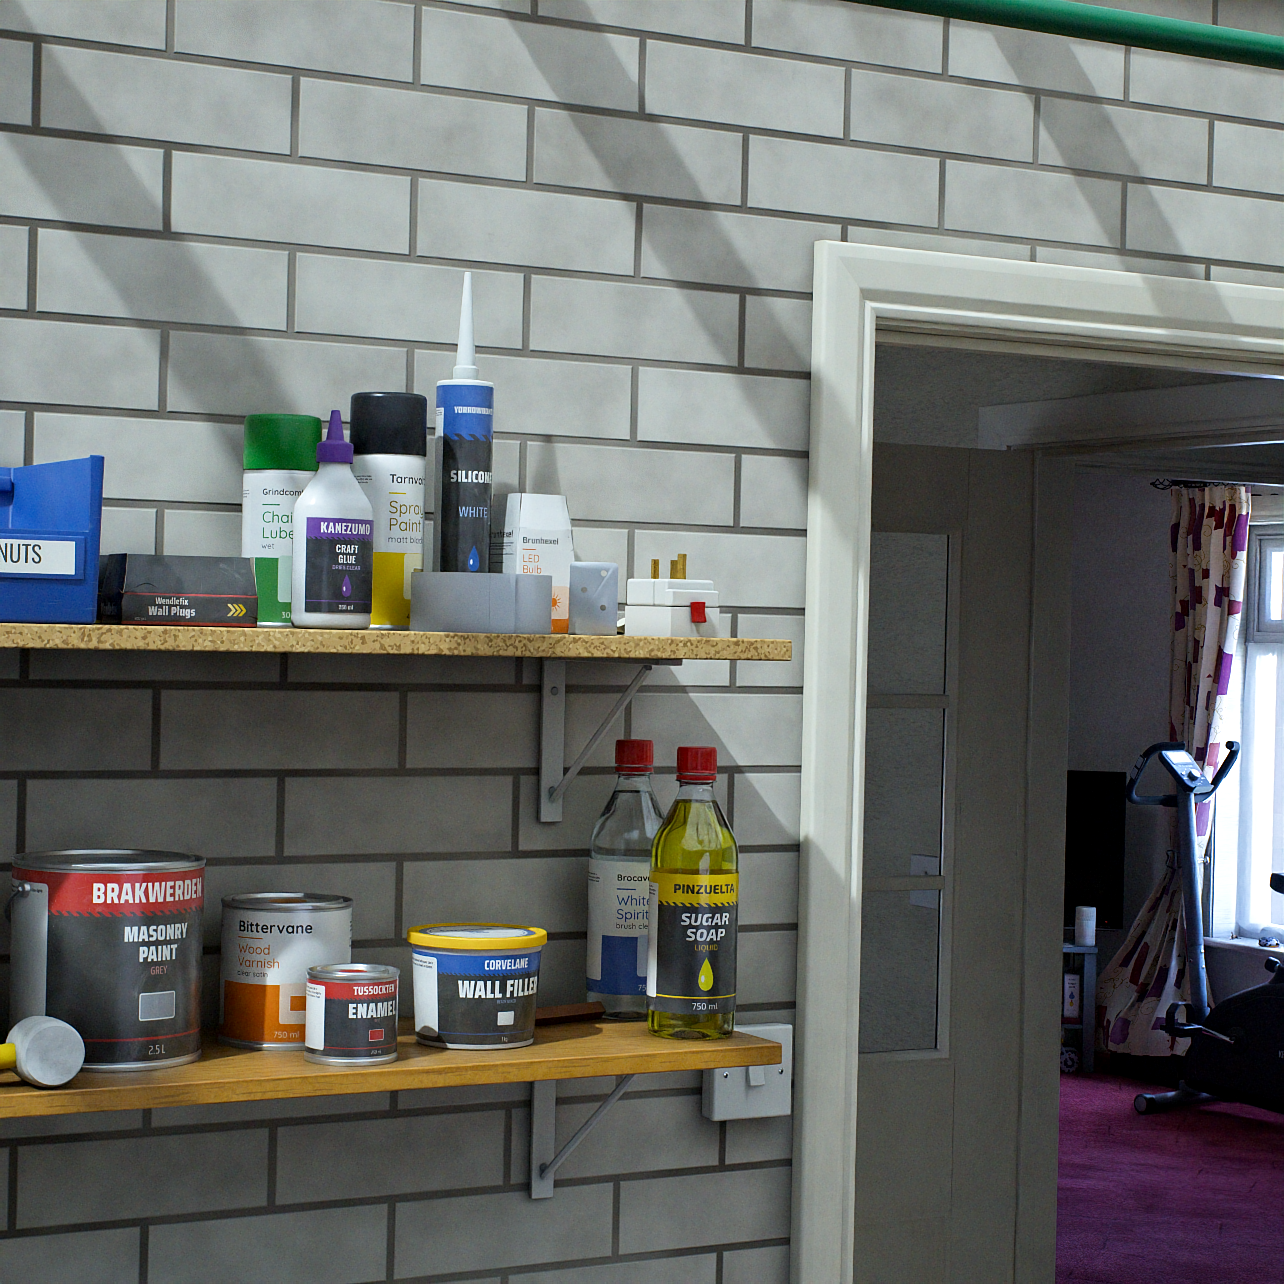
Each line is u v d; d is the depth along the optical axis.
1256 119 2.837
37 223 2.207
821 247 2.561
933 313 2.627
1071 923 10.744
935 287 2.621
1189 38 0.314
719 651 2.240
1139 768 9.703
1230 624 10.245
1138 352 2.820
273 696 2.315
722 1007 2.286
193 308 2.273
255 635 2.041
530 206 2.426
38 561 1.966
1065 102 2.715
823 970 2.571
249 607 2.089
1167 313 2.763
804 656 2.575
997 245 2.678
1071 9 0.306
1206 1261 7.424
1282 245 2.858
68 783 2.229
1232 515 10.217
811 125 2.569
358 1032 2.110
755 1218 2.561
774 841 2.564
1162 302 2.758
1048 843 4.395
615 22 2.464
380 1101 2.370
